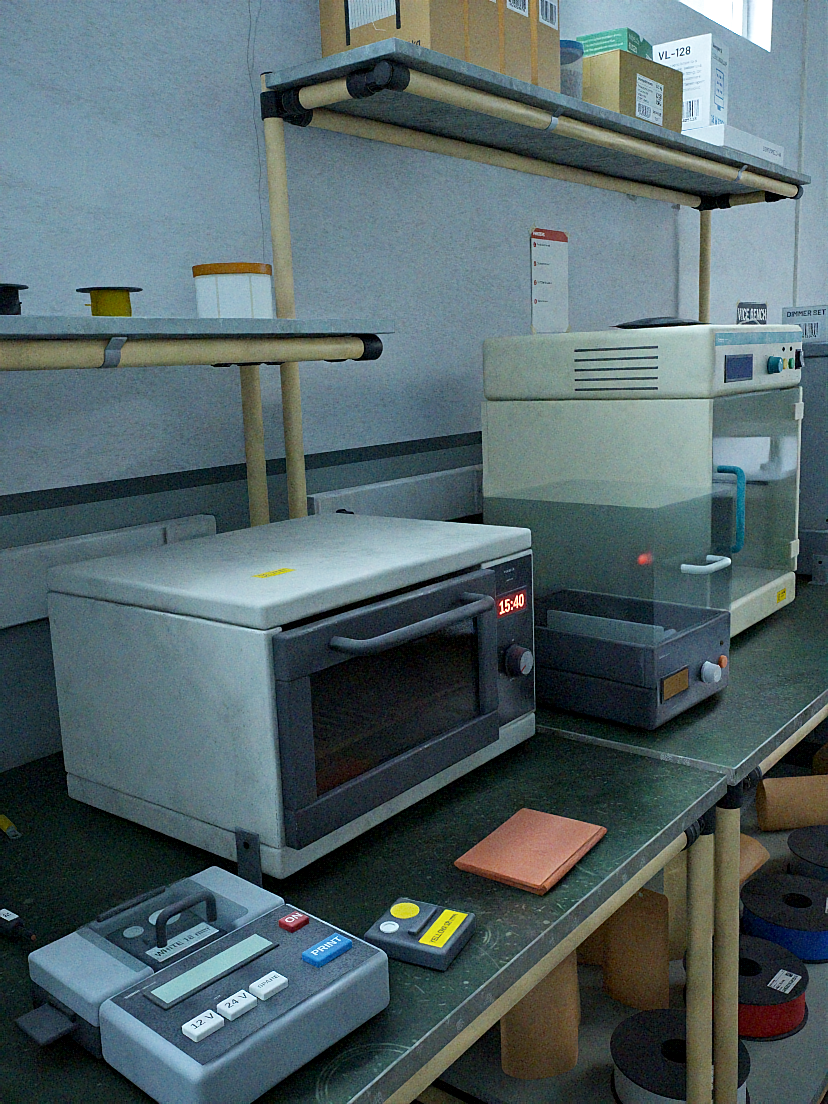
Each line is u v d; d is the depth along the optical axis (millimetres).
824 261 3567
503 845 977
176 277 1433
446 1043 749
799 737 1359
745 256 3019
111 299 1110
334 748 1111
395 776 1002
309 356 1241
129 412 1390
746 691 1423
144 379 1405
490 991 791
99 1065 713
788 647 1622
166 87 1396
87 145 1310
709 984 1173
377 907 899
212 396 1500
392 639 913
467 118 1657
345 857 991
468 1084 1580
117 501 1387
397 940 816
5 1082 701
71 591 1048
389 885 935
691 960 1170
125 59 1344
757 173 2312
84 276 1321
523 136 1810
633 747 1242
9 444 1259
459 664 1169
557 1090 1559
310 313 1642
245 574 997
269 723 892
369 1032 734
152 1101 676
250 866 937
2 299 1027
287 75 1401
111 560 1100
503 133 1779
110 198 1342
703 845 1139
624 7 2342
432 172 1854
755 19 3035
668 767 1174
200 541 1199
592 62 1865
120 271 1362
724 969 1236
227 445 1530
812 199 3418
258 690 894
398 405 1833
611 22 2303
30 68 1243
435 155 1857
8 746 1292
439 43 1403
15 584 1243
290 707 880
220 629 912
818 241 3501
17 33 1228
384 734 1182
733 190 2544
